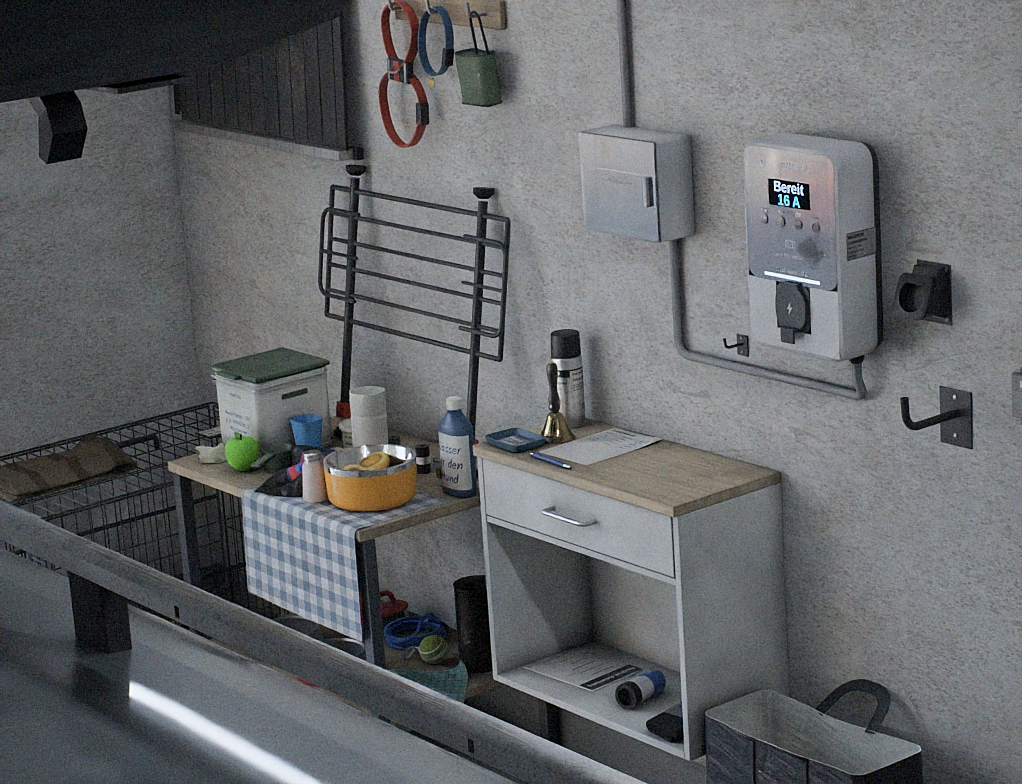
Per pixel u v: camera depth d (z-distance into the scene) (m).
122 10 1.041
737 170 4.823
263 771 1.949
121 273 6.437
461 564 5.855
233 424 5.802
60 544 2.245
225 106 6.131
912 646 4.727
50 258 6.302
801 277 4.575
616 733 5.522
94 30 1.049
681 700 5.142
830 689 4.936
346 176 5.882
